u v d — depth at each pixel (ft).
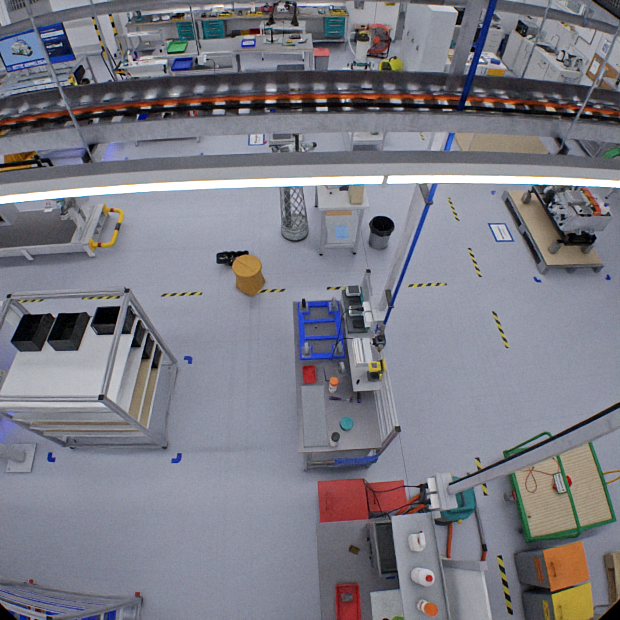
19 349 9.407
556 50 24.928
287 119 3.482
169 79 3.936
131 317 10.059
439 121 3.563
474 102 4.059
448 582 6.781
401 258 6.601
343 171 3.387
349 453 10.431
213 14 26.578
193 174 3.316
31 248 15.844
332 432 9.514
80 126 3.373
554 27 24.744
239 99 3.907
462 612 6.051
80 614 6.261
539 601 8.581
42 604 6.467
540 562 8.780
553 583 8.178
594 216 14.732
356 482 9.742
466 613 5.886
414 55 23.584
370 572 7.736
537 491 10.560
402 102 3.991
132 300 9.741
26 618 6.058
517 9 3.794
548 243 16.724
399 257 6.575
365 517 9.253
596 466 10.894
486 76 4.067
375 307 8.101
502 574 9.915
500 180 3.542
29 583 9.121
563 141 3.621
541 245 16.638
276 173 3.364
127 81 3.901
